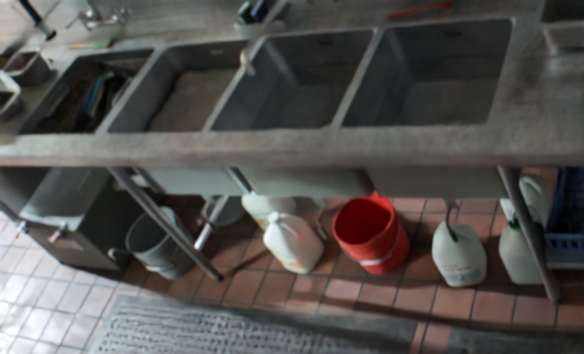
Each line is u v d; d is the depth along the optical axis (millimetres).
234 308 2717
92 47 2696
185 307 2766
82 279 3013
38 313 2917
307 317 2615
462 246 2443
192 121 2401
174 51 2577
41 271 3108
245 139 2057
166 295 2844
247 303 2729
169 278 2895
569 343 2317
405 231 2822
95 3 2583
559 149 1720
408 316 2537
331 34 2373
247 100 2324
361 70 2166
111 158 2123
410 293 2605
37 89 2587
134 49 2611
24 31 2791
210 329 2658
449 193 2137
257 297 2738
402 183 2140
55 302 2944
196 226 3098
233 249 2950
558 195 2427
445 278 2560
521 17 2176
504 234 2434
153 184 2436
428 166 1853
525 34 2112
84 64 2727
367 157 1864
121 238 2984
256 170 2233
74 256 2973
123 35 2697
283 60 2507
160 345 2649
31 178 3081
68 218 2775
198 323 2703
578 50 2007
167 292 2855
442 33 2288
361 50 2408
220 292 2795
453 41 2306
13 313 2949
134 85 2423
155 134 2182
